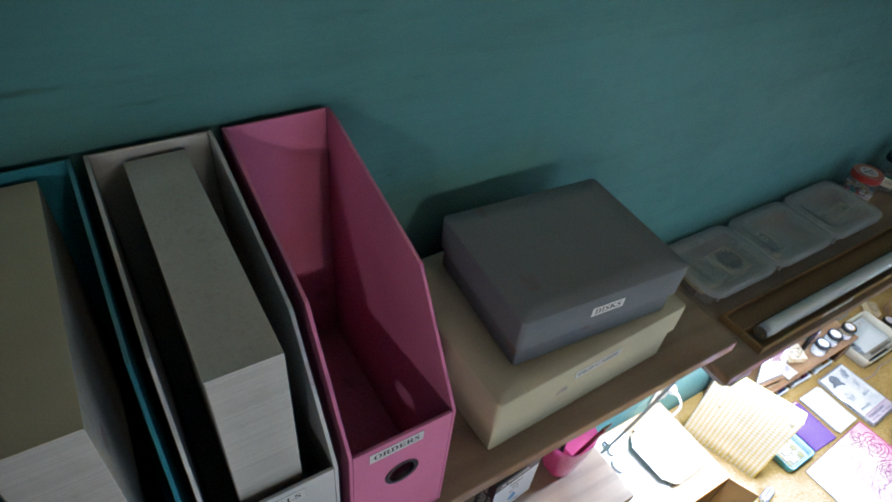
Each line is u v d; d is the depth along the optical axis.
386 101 0.547
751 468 1.649
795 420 1.481
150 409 0.376
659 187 0.916
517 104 0.639
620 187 0.856
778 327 0.955
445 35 0.536
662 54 0.715
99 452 0.302
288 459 0.397
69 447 0.286
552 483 1.028
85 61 0.399
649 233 0.629
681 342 0.733
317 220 0.579
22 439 0.277
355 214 0.522
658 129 0.813
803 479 1.674
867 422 1.832
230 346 0.325
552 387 0.579
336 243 0.599
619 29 0.649
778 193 1.183
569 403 0.649
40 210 0.391
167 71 0.430
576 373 0.592
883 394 1.921
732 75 0.825
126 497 0.337
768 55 0.841
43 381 0.300
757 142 0.994
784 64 0.880
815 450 1.739
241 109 0.478
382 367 0.588
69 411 0.289
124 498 0.332
